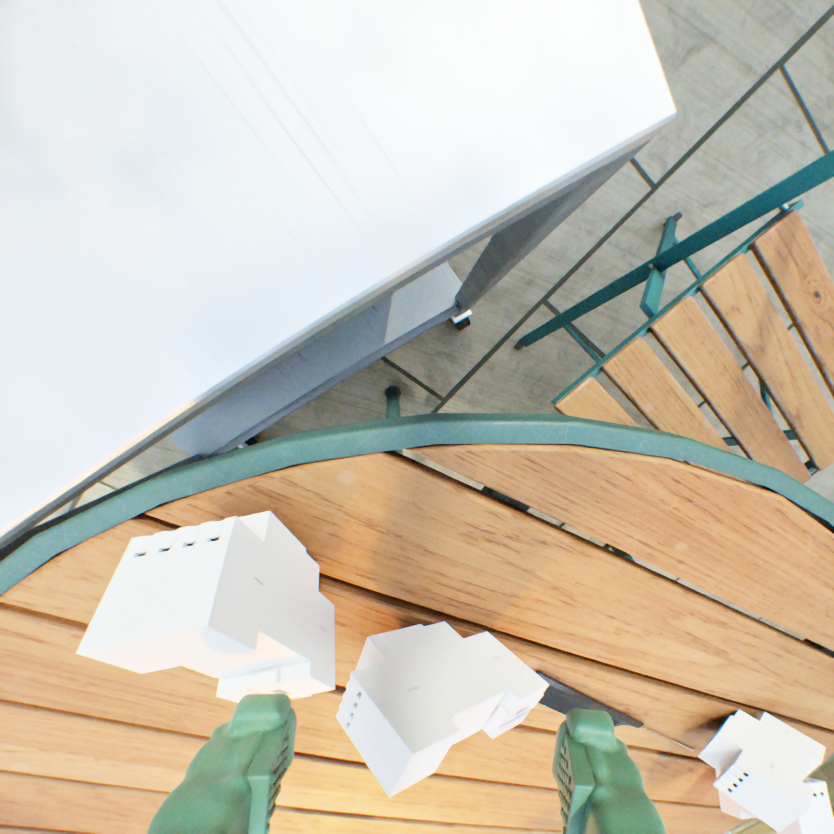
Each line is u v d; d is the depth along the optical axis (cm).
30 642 18.5
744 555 23.2
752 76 63.7
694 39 60.1
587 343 83.2
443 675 18.0
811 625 28.1
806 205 75.4
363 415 83.3
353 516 18.0
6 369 13.3
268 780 9.5
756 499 21.2
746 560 23.5
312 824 31.2
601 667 26.8
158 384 14.5
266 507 17.1
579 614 23.4
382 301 55.3
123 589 11.2
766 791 25.9
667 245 60.2
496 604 22.0
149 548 12.3
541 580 21.6
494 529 19.5
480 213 13.4
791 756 28.4
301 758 26.5
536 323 79.5
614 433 18.2
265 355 14.7
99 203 11.6
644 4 57.1
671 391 45.0
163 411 15.0
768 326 42.8
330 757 27.6
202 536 12.5
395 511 18.2
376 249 13.5
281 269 13.3
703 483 20.1
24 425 14.3
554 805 36.1
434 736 14.7
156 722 22.6
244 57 10.5
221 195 12.0
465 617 22.1
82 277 12.5
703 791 40.2
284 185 12.2
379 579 19.9
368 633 21.6
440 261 16.3
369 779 29.0
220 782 9.2
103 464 15.6
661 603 24.1
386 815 32.2
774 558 23.8
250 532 13.6
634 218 72.4
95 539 16.6
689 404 46.2
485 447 17.4
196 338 13.9
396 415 63.3
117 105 10.6
